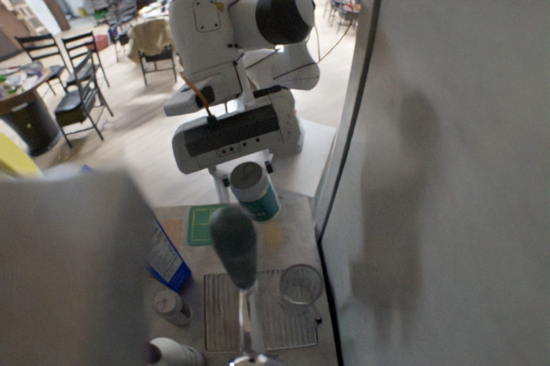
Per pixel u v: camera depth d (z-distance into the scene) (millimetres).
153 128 2410
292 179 967
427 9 191
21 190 60
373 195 384
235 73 356
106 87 3022
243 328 258
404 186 293
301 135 1103
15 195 58
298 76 757
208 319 570
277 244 727
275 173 984
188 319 566
